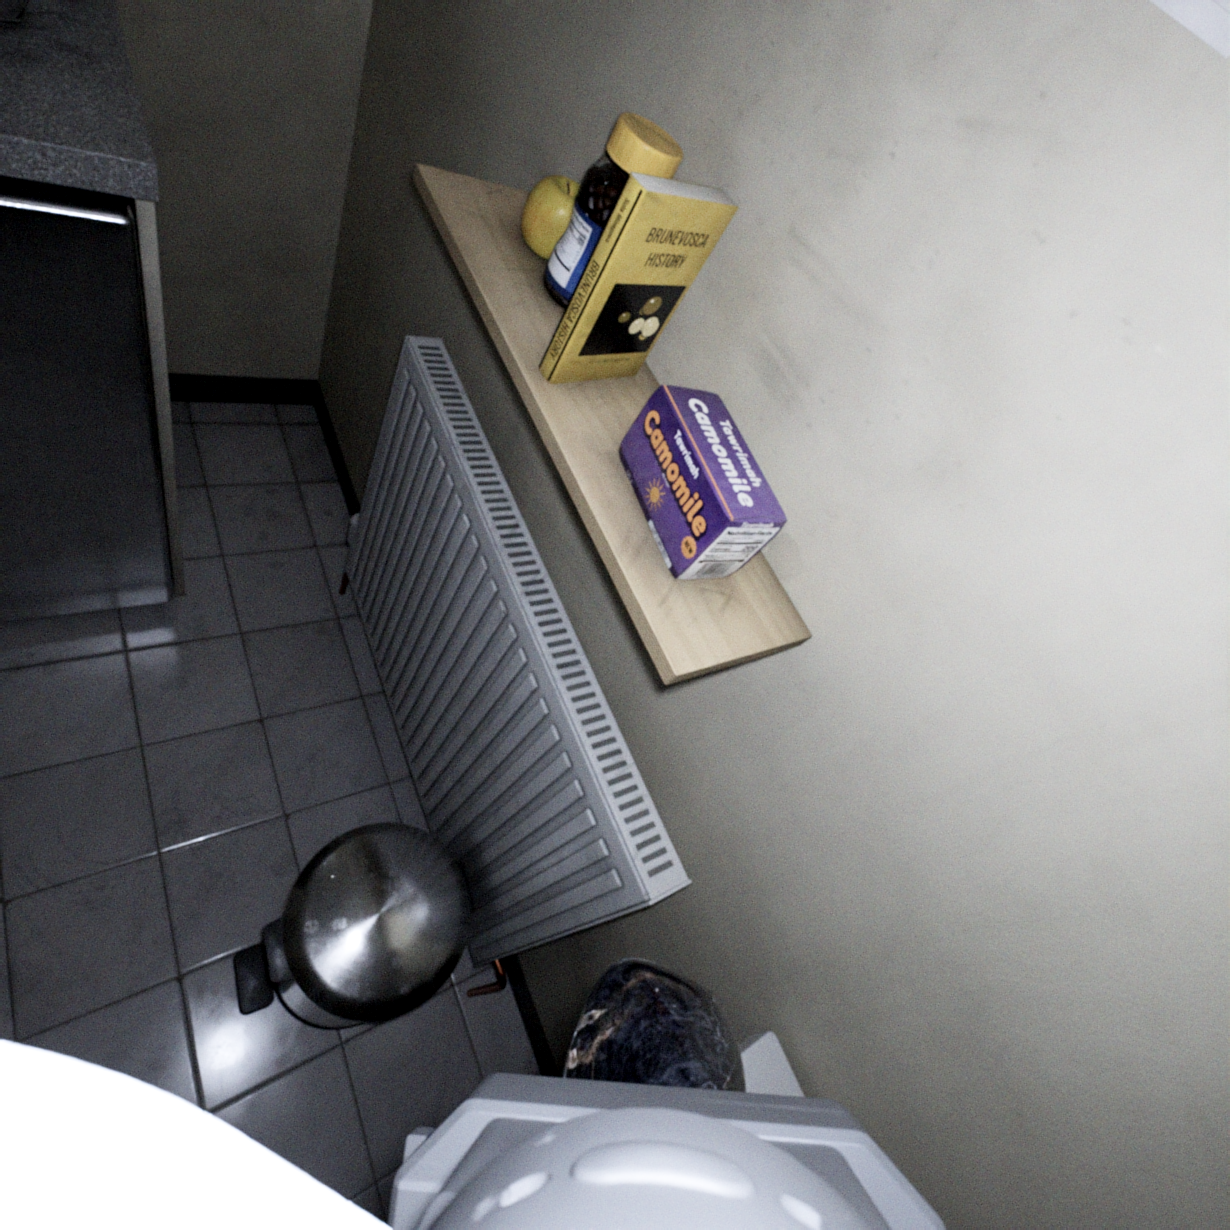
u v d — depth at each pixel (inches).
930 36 16.31
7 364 30.15
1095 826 15.91
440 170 27.37
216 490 59.03
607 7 25.34
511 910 35.99
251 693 51.11
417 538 38.82
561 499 33.02
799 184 19.81
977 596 17.38
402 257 44.85
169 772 45.77
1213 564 13.48
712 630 19.79
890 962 21.23
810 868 23.40
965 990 19.26
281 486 62.35
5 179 25.42
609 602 30.98
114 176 25.78
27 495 36.63
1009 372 15.99
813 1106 6.12
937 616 18.34
